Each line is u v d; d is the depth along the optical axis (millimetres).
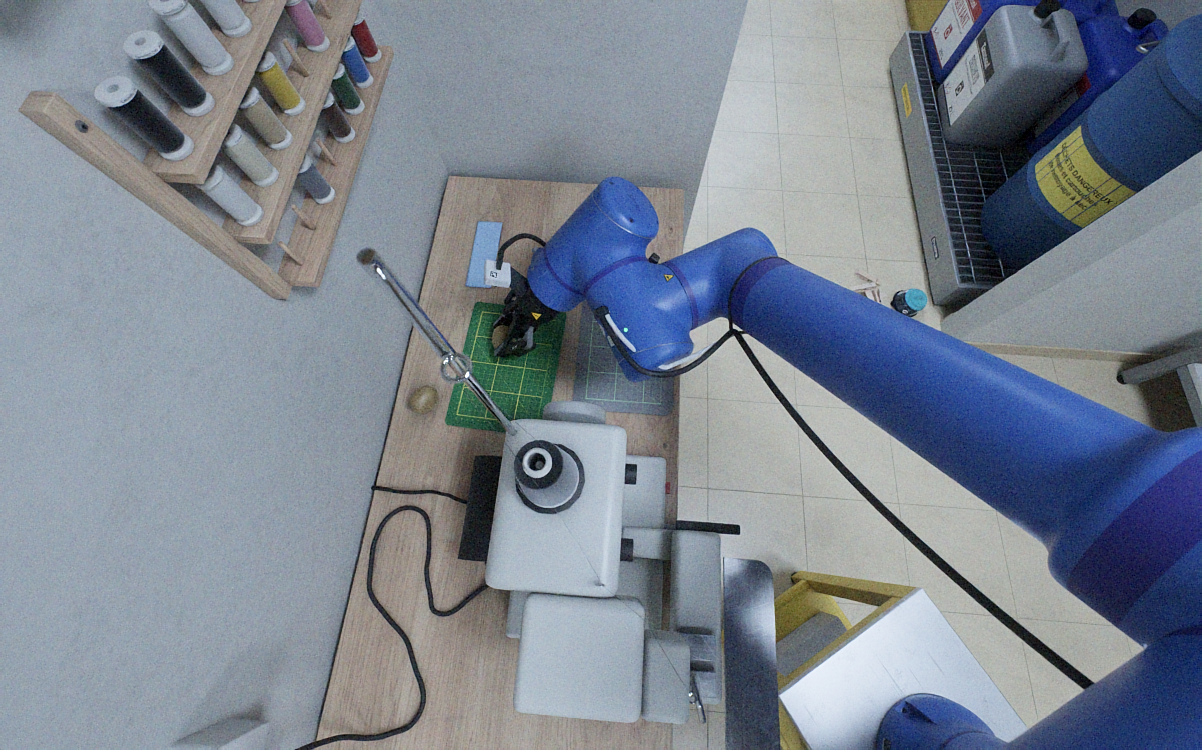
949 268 1641
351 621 719
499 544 524
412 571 743
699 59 761
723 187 1934
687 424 1595
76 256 350
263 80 479
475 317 891
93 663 381
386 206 792
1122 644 1365
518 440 562
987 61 1602
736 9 687
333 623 720
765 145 2008
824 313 466
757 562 616
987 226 1635
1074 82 1527
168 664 448
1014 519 330
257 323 528
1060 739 206
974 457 339
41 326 331
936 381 368
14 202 312
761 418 1601
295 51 558
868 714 805
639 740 665
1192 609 235
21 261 318
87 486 368
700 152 939
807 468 1543
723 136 2027
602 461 552
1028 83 1543
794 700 813
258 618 562
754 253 589
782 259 575
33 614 338
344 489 725
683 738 1294
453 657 702
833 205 1900
